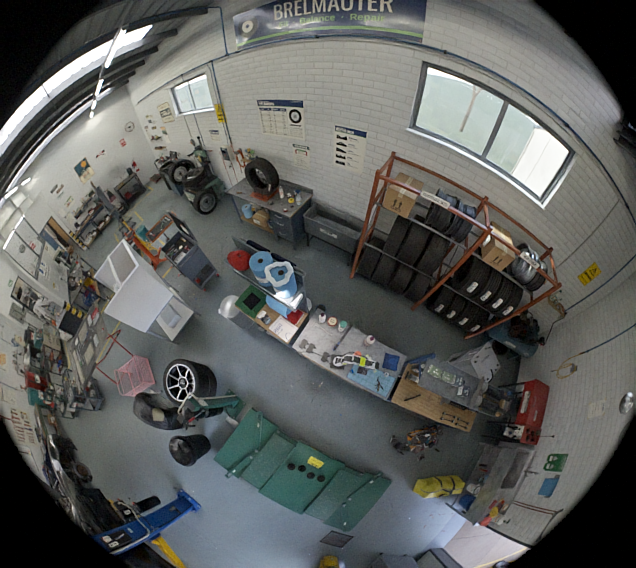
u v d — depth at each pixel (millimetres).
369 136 1899
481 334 2688
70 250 3857
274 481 1631
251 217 3868
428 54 821
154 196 4991
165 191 5055
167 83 2120
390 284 2776
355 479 1631
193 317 2950
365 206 2788
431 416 1489
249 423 2080
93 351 1611
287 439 1990
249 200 3091
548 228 1168
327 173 2677
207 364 2565
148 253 3109
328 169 2609
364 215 2938
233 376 2499
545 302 1683
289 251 3617
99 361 2271
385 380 1704
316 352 1873
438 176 1733
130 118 3457
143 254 3698
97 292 2918
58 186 2066
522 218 1384
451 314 2451
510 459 900
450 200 1586
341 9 701
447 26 468
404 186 1564
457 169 1590
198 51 1449
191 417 1306
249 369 2566
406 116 1481
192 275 2750
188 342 2723
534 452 741
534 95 451
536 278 1280
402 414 2186
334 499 1462
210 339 2772
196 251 2633
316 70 1457
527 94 502
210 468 1689
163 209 4536
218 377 2475
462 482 1233
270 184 2795
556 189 859
